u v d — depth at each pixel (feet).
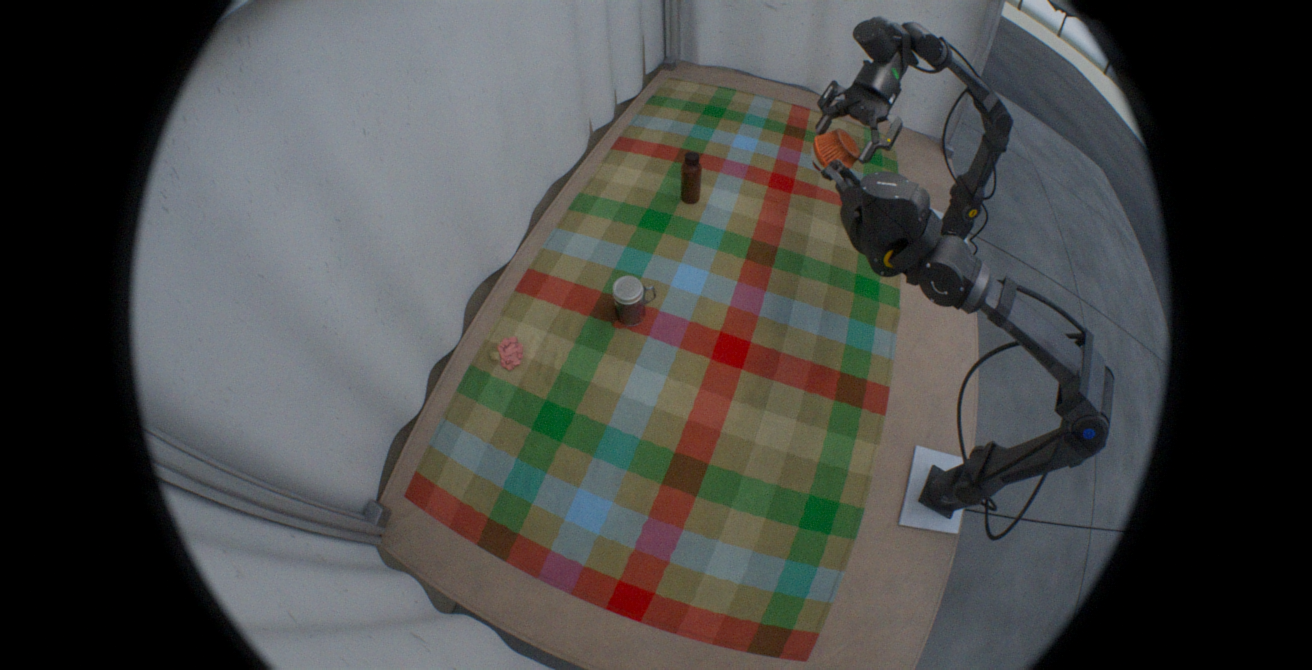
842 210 1.548
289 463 1.334
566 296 2.748
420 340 2.306
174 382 0.675
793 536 1.940
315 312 1.423
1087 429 0.765
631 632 1.702
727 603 1.771
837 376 2.403
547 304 2.722
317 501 1.489
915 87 3.363
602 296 2.739
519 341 2.590
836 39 3.388
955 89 3.136
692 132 3.614
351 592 1.149
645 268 2.841
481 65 1.912
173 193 0.573
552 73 2.611
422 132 1.795
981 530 3.540
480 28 1.764
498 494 2.102
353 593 1.157
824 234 2.959
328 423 1.657
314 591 0.920
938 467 1.998
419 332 2.265
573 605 1.784
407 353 2.223
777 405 2.334
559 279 2.819
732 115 3.766
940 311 2.605
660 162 3.395
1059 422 4.065
